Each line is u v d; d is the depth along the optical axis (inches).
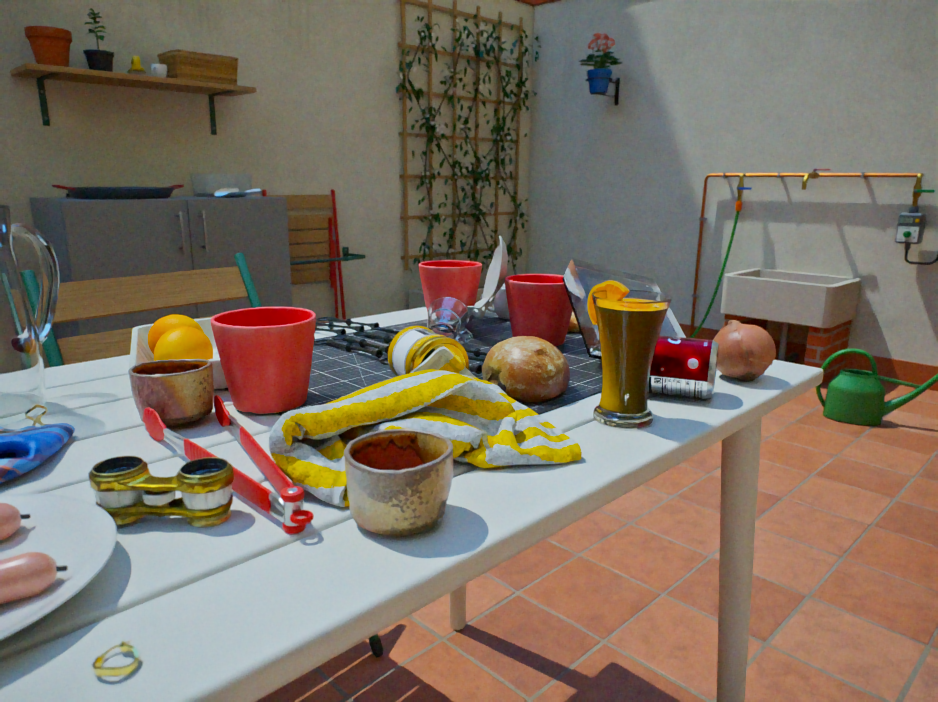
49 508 18.40
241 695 13.30
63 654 13.69
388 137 153.35
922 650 56.64
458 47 162.75
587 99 171.09
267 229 117.23
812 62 133.27
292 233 139.23
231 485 19.13
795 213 140.30
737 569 37.20
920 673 53.91
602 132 169.62
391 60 150.09
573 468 22.74
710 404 29.41
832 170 134.00
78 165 111.24
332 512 19.61
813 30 132.19
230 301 114.93
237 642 14.08
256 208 115.10
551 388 28.97
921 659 55.59
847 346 137.03
